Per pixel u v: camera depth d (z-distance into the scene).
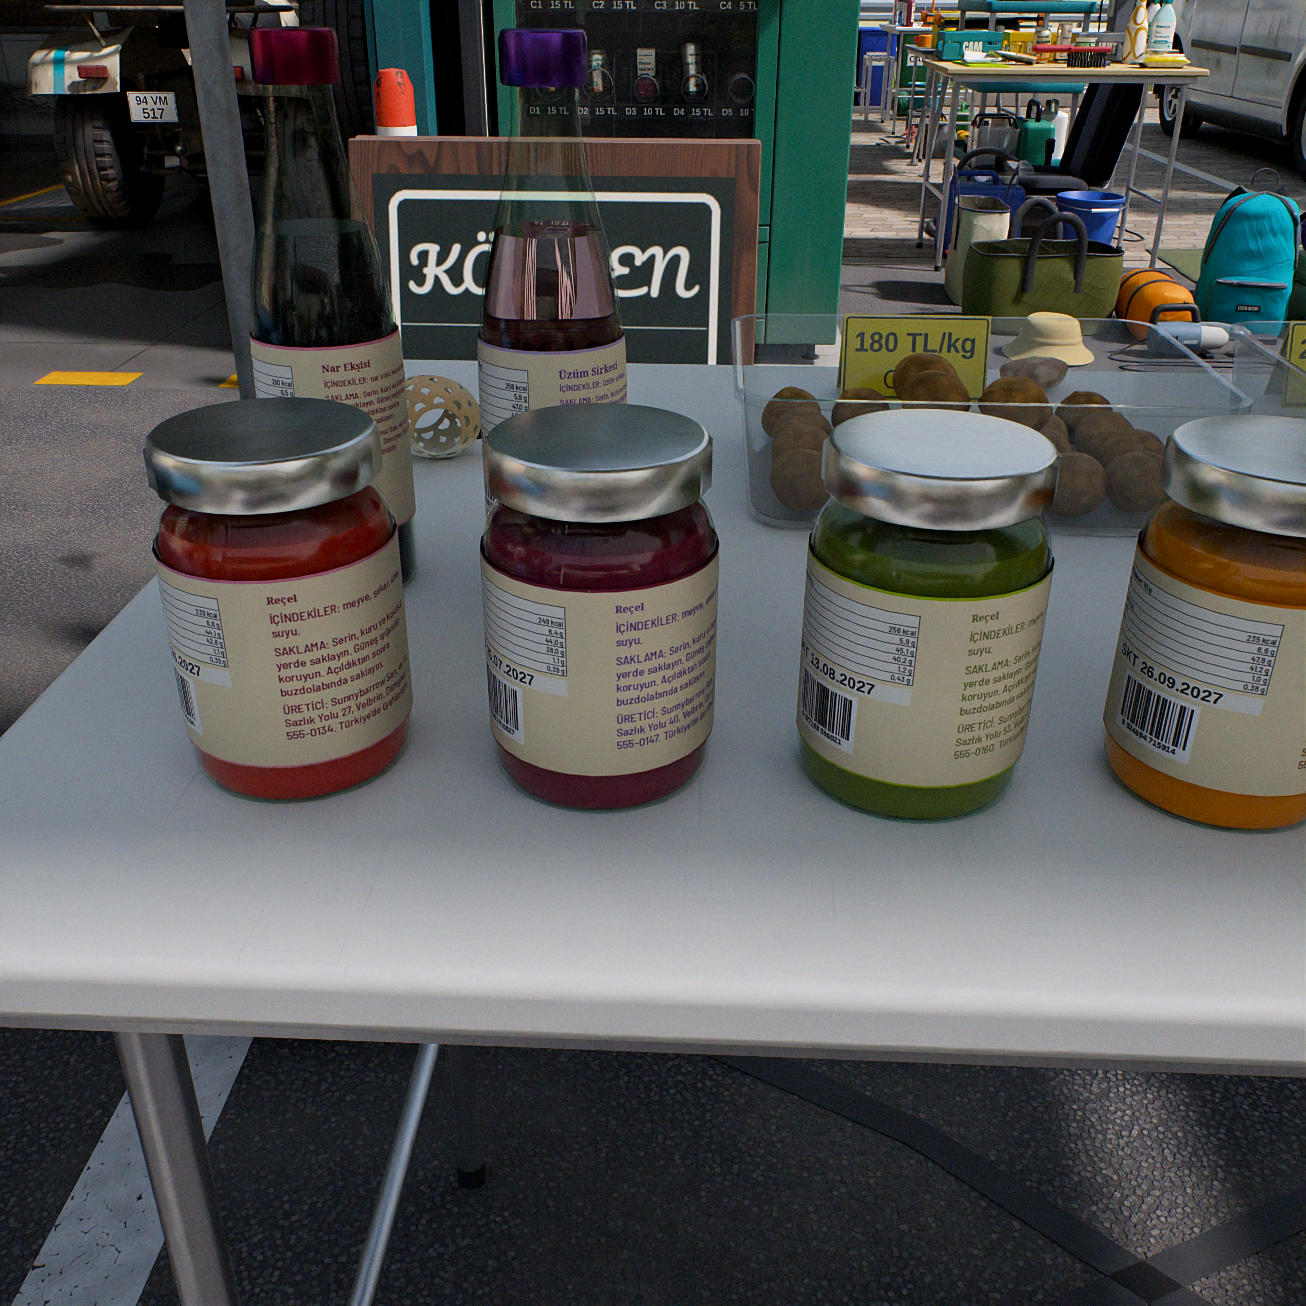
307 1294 1.047
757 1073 1.260
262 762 0.392
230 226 1.042
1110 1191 1.140
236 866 0.375
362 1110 1.218
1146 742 0.394
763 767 0.423
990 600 0.358
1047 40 4.684
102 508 2.611
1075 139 5.520
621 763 0.387
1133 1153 1.177
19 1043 1.293
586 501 0.352
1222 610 0.361
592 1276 1.063
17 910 0.356
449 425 0.713
